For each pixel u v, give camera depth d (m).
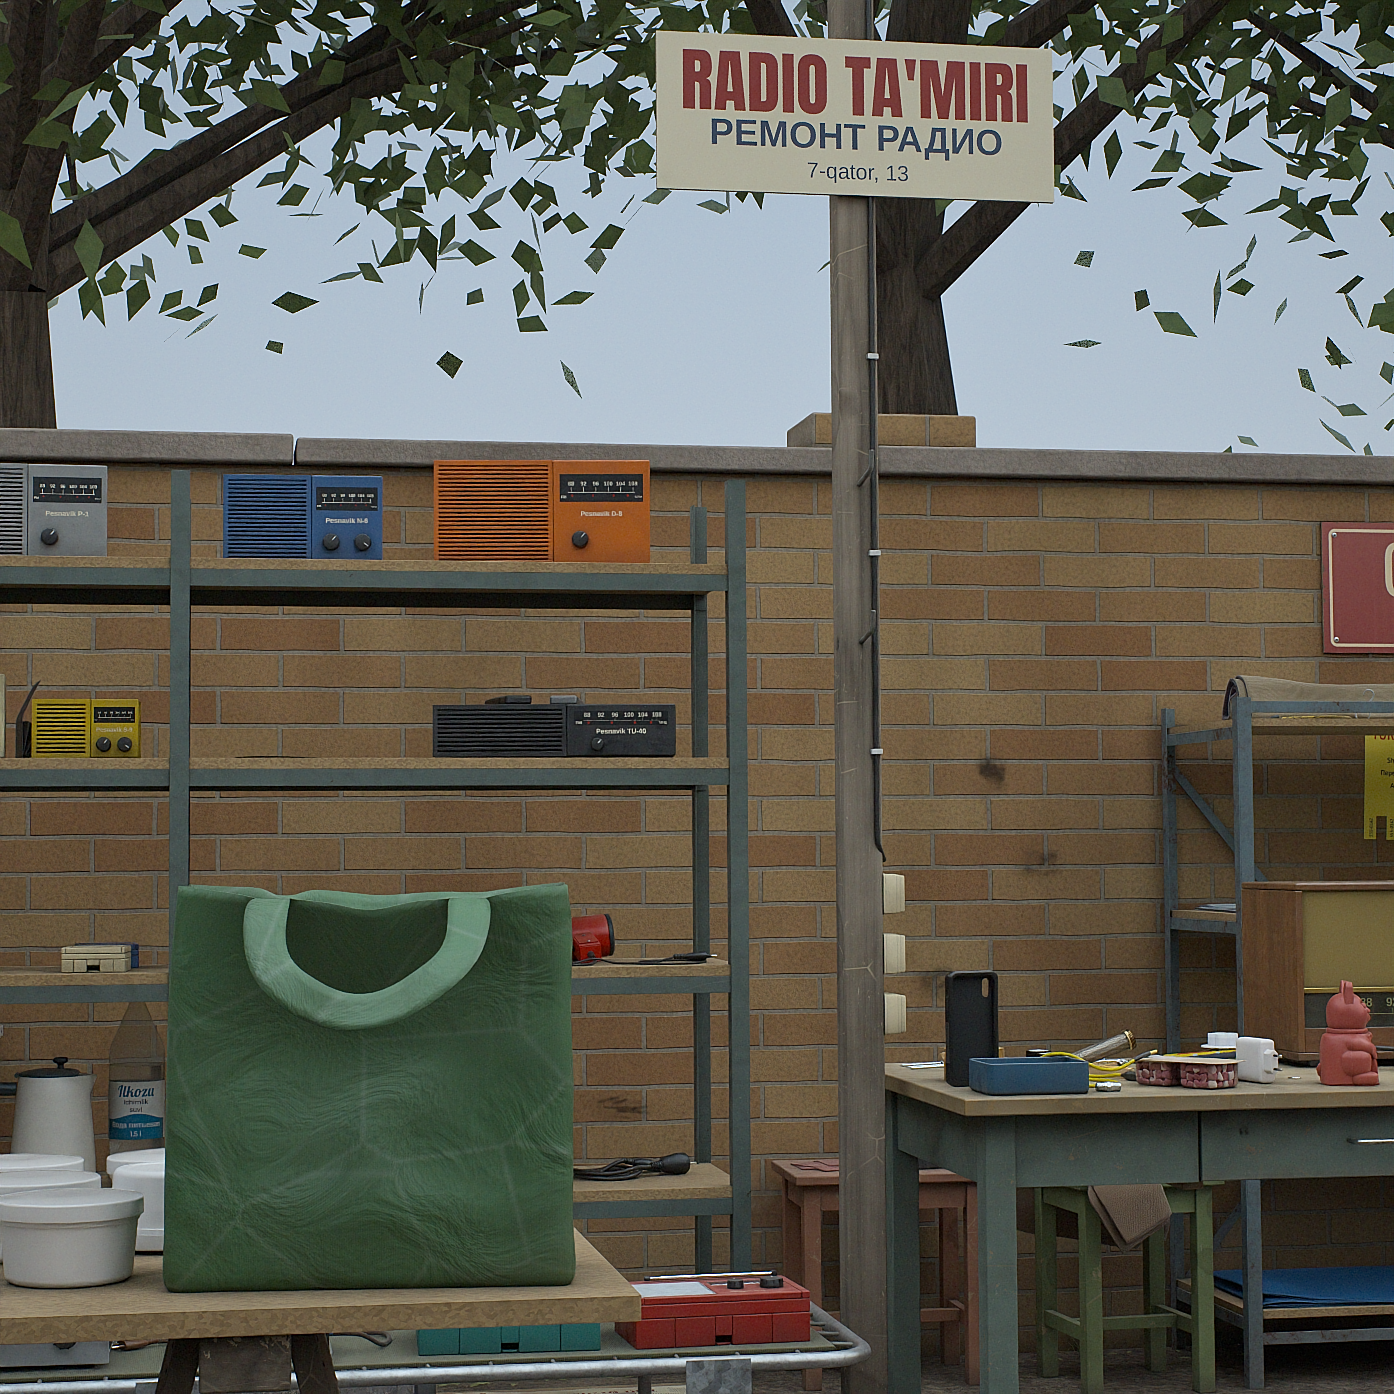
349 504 4.506
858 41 4.164
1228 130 9.619
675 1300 3.780
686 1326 3.782
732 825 4.484
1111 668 6.143
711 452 5.980
